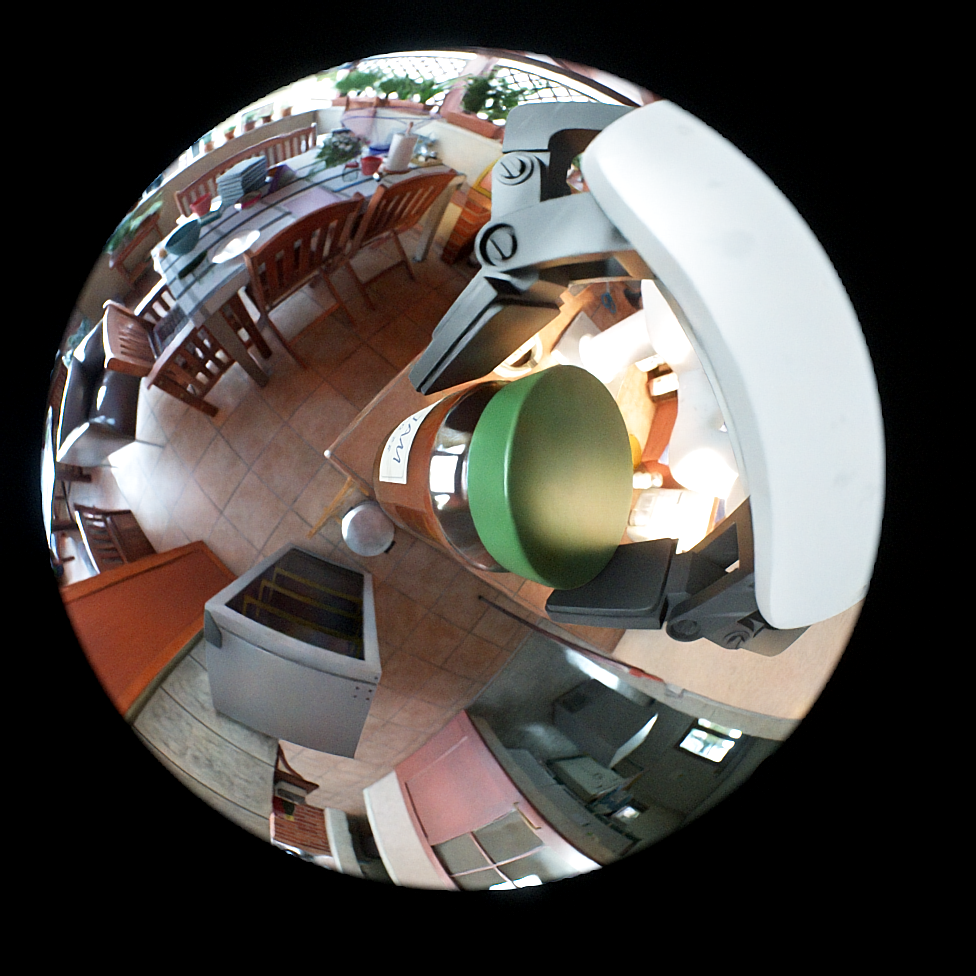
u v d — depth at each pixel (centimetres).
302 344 123.7
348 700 46.0
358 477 37.9
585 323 55.2
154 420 82.8
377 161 54.5
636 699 218.3
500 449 5.4
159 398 84.2
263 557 110.0
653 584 5.3
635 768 146.1
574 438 6.4
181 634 40.2
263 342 102.1
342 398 131.3
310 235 55.4
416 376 6.9
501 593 155.3
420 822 51.2
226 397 106.2
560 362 52.5
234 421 108.2
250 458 111.4
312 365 125.8
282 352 119.3
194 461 96.9
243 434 110.3
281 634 45.9
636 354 42.8
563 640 83.4
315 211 44.8
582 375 6.8
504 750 104.7
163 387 54.0
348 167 50.6
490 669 149.1
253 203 41.6
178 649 33.7
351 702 46.2
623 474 8.0
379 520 96.0
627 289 69.2
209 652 33.6
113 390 38.1
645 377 65.8
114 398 39.6
